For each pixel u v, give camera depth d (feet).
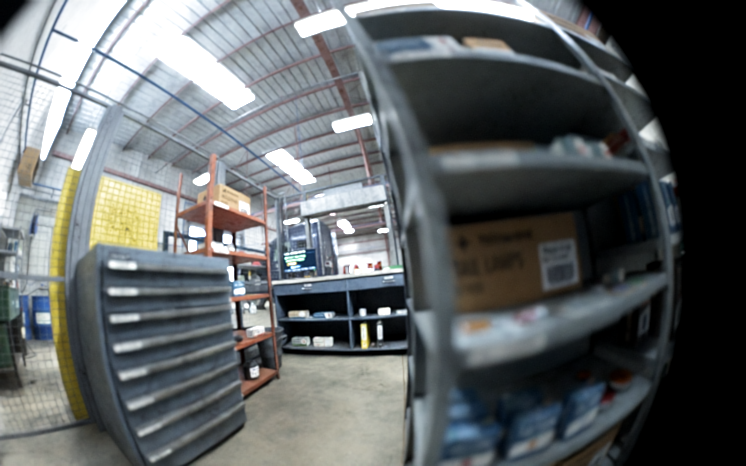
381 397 4.418
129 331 1.995
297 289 8.839
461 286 1.569
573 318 0.544
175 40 9.347
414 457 1.894
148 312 2.311
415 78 1.195
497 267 1.429
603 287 0.572
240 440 3.083
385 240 87.983
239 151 32.342
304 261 9.907
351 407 4.196
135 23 5.951
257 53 13.928
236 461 2.452
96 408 2.263
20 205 5.365
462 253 1.586
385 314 7.679
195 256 3.297
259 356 7.966
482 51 0.738
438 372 0.852
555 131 1.110
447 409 0.793
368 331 8.056
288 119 25.745
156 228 5.163
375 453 2.494
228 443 2.945
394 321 8.761
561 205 1.177
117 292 1.863
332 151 35.948
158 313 2.359
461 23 0.904
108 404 1.709
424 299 2.182
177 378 2.476
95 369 1.896
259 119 24.857
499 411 0.951
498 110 1.264
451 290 0.875
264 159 36.326
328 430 3.398
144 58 10.142
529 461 0.434
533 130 1.308
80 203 2.729
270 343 7.084
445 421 0.782
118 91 12.286
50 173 11.715
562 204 1.144
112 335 1.766
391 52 1.166
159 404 2.067
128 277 2.112
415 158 0.983
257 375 5.631
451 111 1.499
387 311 7.659
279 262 10.570
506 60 0.660
